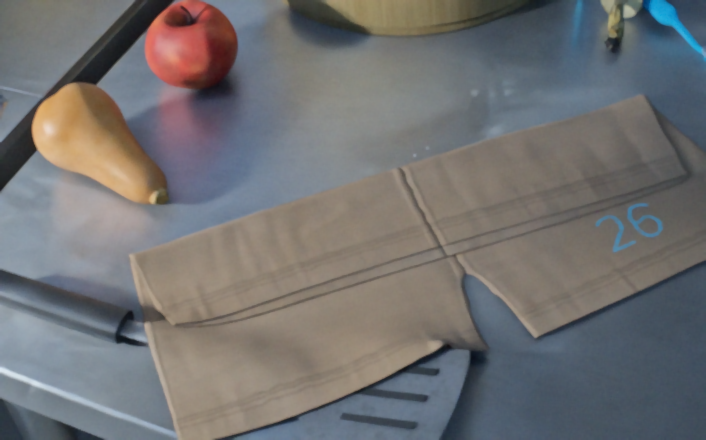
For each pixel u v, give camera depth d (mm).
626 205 773
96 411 696
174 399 690
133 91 919
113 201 827
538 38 921
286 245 772
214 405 684
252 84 910
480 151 815
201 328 723
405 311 724
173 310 737
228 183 829
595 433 648
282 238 777
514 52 910
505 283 733
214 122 880
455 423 663
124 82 929
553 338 701
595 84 873
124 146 807
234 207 810
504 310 721
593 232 758
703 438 636
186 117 888
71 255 791
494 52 913
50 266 785
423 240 764
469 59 909
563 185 789
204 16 885
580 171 798
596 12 941
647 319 704
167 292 751
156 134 877
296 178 826
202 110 893
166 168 847
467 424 661
